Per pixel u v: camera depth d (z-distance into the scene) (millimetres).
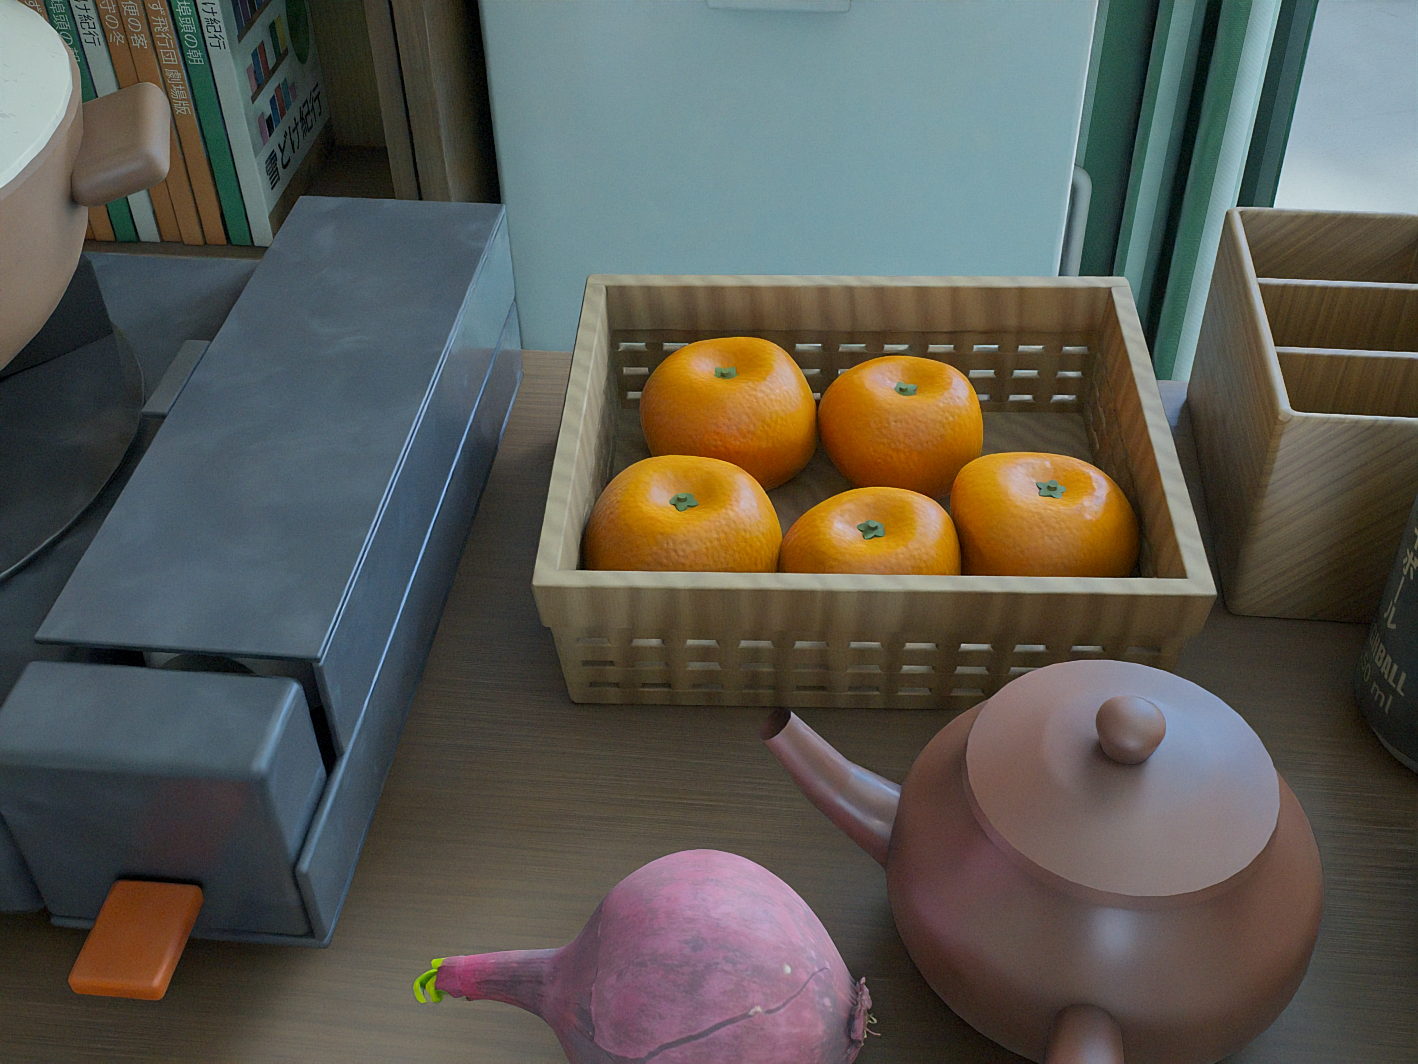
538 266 1036
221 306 590
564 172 989
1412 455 499
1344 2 1962
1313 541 525
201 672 419
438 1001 408
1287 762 502
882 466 569
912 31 905
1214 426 587
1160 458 522
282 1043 436
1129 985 377
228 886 425
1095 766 391
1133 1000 377
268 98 985
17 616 468
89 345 566
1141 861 376
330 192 1062
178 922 414
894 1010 439
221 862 418
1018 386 627
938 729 515
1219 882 375
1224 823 383
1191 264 1118
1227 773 392
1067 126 932
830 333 616
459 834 488
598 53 935
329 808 434
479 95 997
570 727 519
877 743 511
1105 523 519
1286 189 1630
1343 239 591
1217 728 405
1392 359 527
